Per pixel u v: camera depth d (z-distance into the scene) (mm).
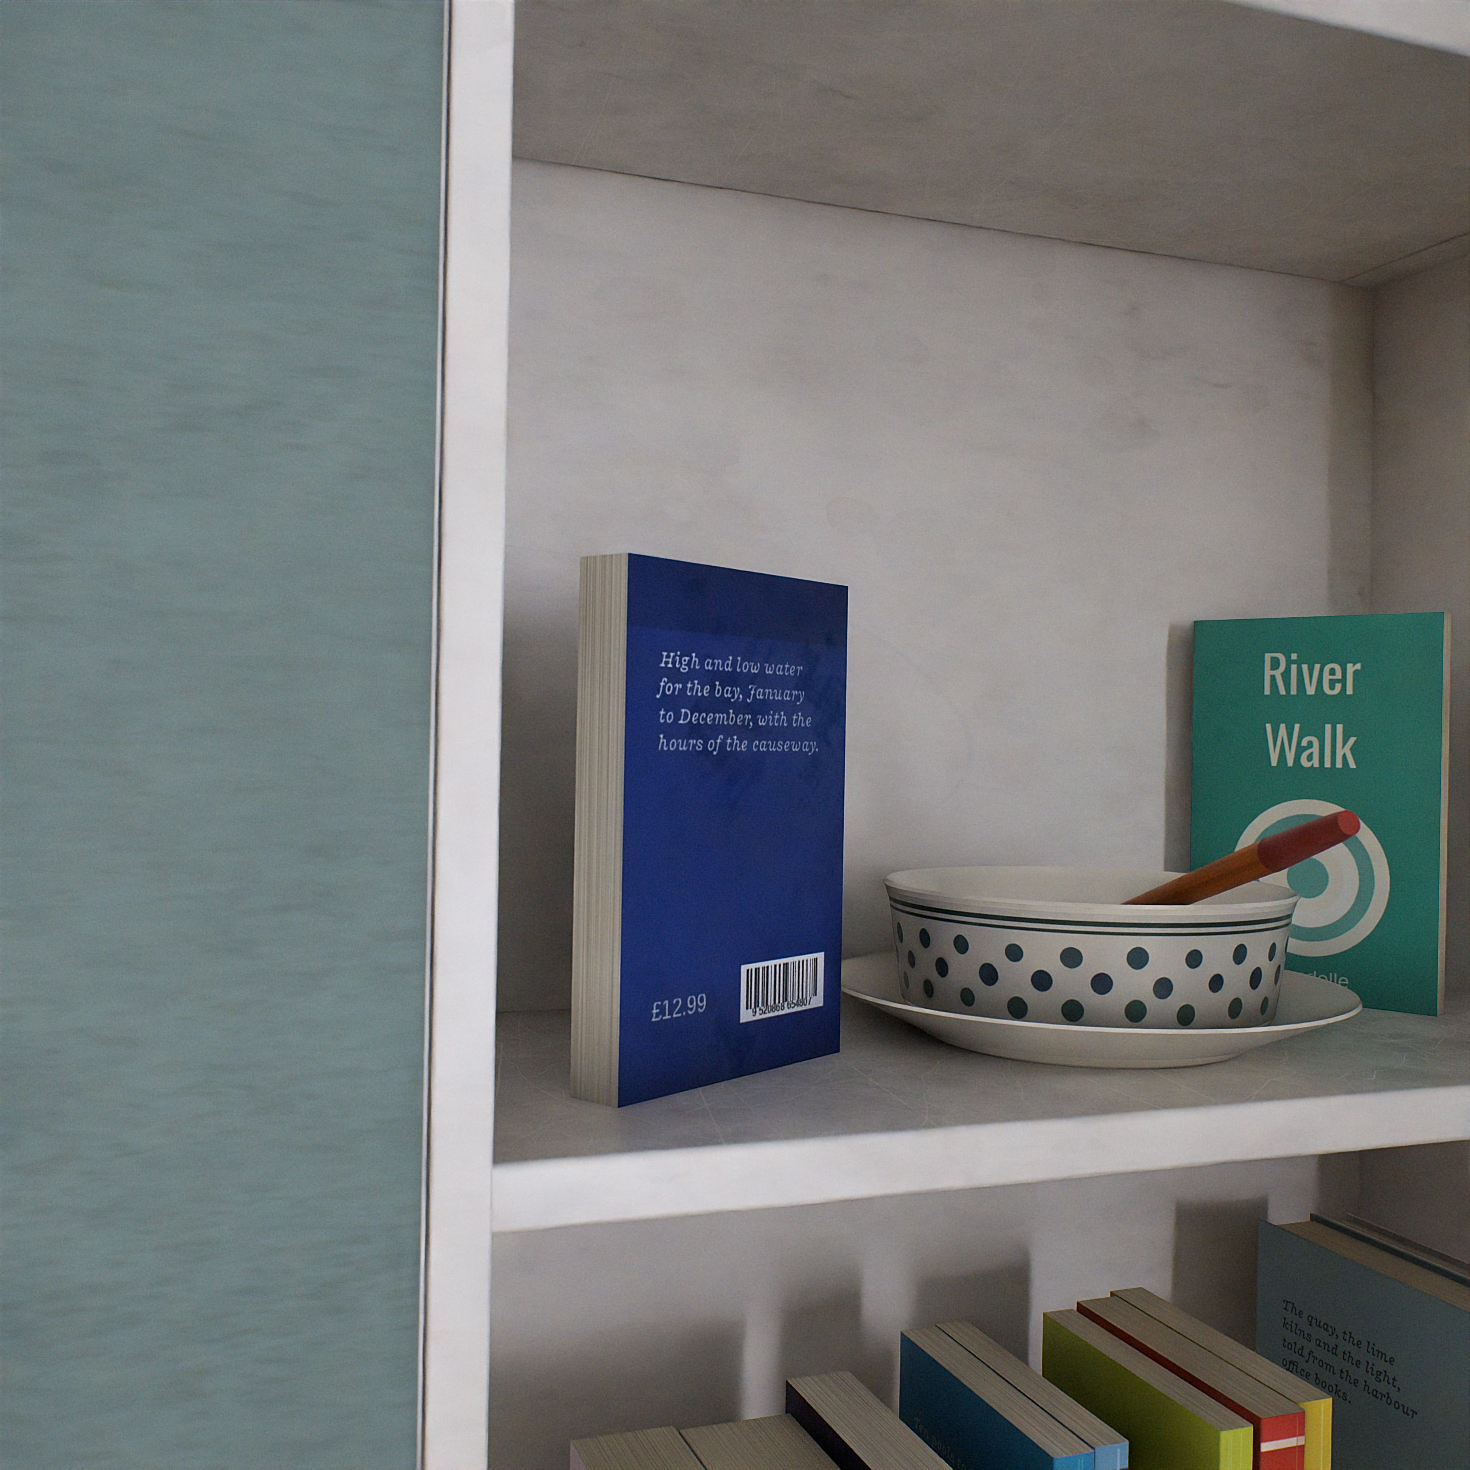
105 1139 390
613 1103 535
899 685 791
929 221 796
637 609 538
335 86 409
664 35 590
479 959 430
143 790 393
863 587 784
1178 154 700
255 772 402
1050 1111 541
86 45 387
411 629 416
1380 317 894
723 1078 578
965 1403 632
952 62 609
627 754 535
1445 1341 680
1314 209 768
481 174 429
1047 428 822
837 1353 780
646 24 581
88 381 388
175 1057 395
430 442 419
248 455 401
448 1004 427
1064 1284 827
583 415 732
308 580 407
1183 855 853
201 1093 398
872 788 786
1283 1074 609
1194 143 687
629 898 537
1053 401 823
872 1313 787
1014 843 815
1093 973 598
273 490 403
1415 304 869
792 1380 662
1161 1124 545
